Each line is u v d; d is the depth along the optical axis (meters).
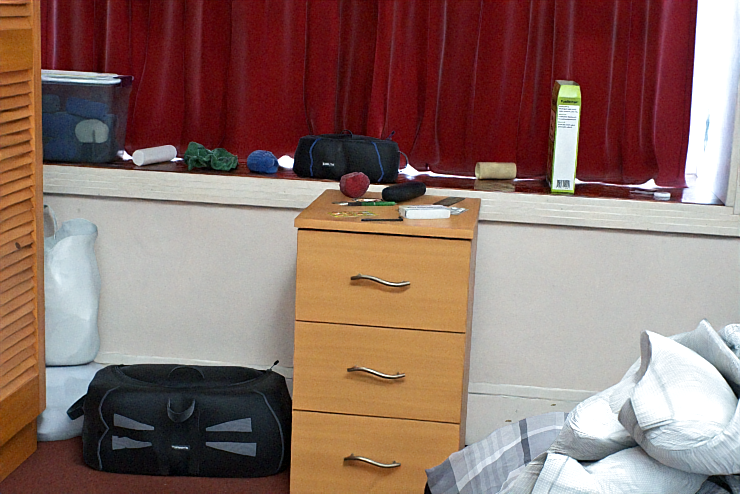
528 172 3.259
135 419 2.802
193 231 3.126
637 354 3.038
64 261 2.969
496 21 3.225
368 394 2.679
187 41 3.320
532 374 3.084
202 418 2.810
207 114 3.399
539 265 3.026
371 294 2.633
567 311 3.040
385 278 2.621
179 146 3.379
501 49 3.234
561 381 3.078
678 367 1.212
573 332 3.048
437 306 2.619
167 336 3.193
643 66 3.213
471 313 2.927
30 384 2.828
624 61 3.177
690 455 1.149
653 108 3.182
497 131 3.301
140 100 3.333
